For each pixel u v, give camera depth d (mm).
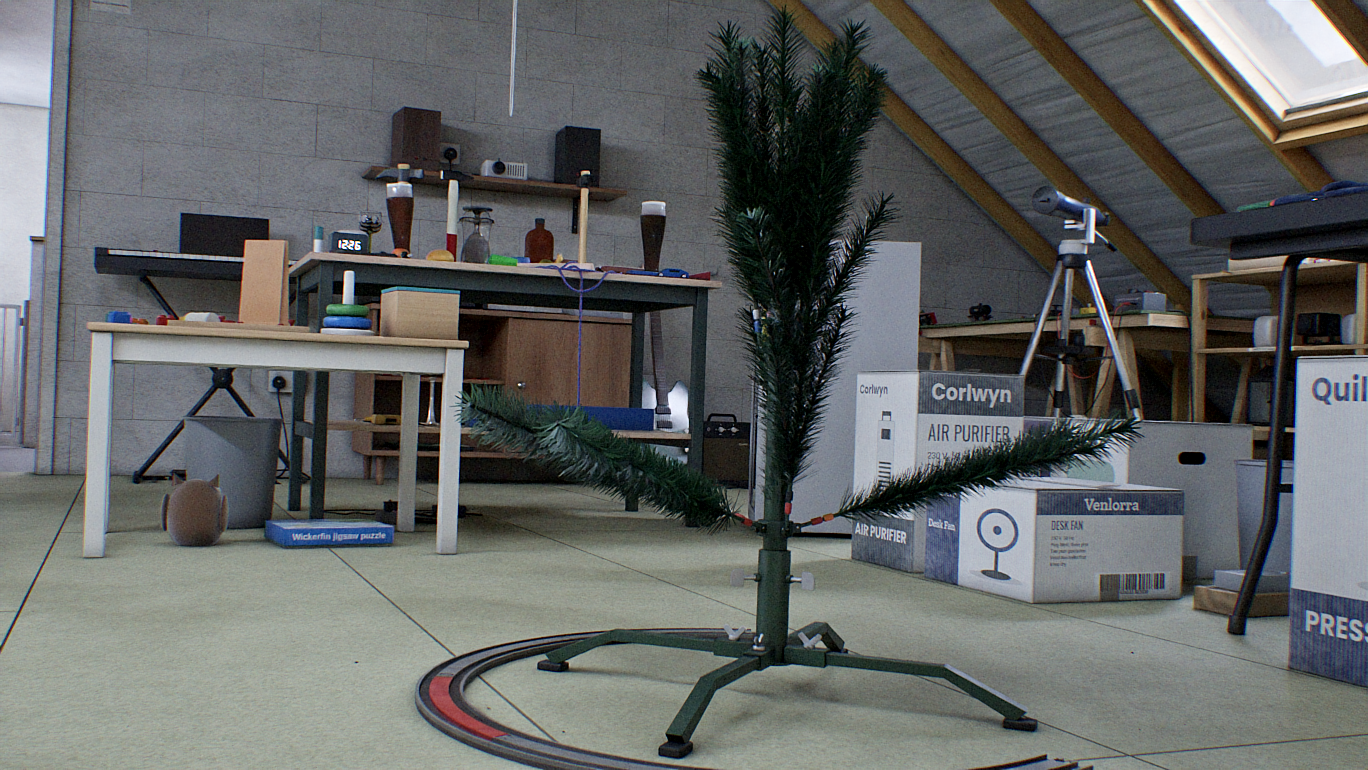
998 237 6877
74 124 5225
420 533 3524
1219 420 7133
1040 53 5428
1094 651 2113
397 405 5679
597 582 2707
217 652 1859
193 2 5392
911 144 6678
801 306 1637
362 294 4125
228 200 5444
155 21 5337
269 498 3548
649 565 3016
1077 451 1662
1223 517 3147
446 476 3079
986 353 6463
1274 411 2316
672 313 6188
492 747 1382
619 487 1541
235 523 3468
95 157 5254
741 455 6059
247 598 2341
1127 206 6003
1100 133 5650
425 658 1870
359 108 5644
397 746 1401
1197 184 5529
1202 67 4772
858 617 2374
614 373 5612
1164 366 6990
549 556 3119
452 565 2892
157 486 4797
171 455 5361
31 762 1292
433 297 3084
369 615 2211
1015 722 1570
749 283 1691
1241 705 1748
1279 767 1440
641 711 1599
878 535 3183
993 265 6865
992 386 3125
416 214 5736
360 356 3017
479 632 2090
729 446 6036
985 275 6847
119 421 5287
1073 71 5288
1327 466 1970
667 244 6178
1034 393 6963
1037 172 6211
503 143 5882
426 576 2705
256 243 3372
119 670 1719
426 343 3052
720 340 6280
